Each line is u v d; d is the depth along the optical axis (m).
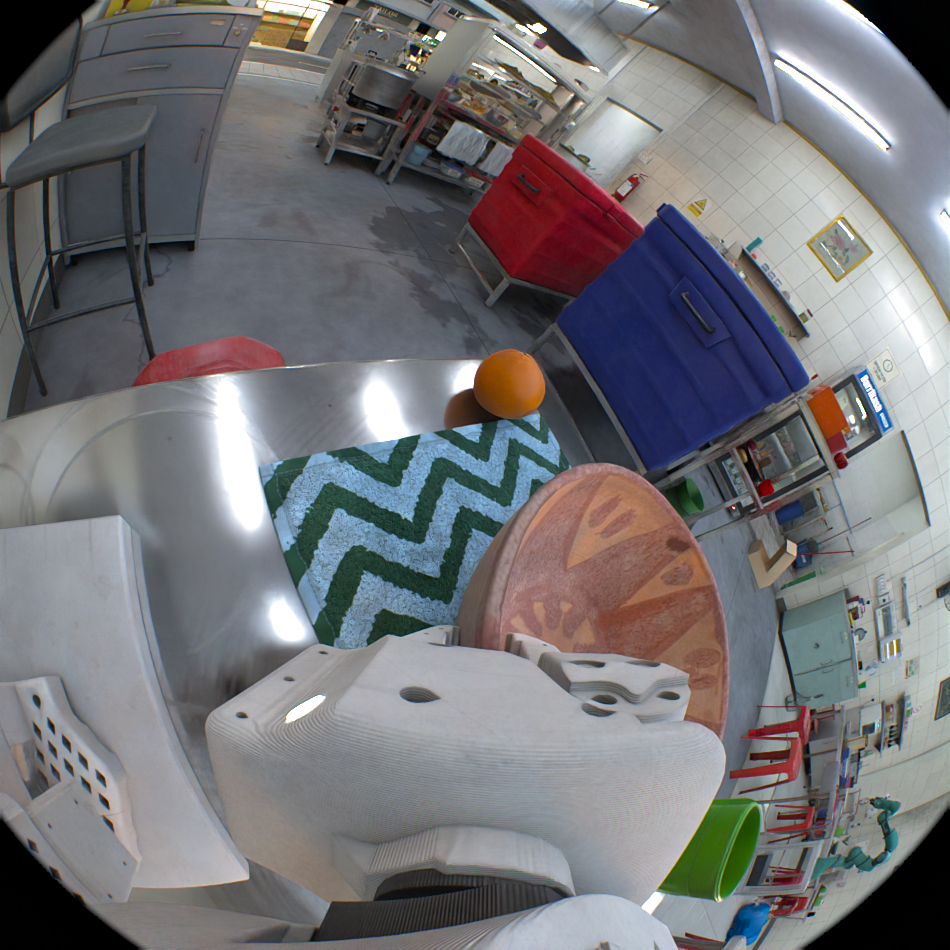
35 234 0.313
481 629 0.100
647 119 2.683
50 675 0.050
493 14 2.747
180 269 0.927
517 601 0.198
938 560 1.229
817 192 1.667
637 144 4.439
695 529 2.164
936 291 0.935
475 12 2.767
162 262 0.887
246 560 0.142
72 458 0.102
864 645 1.900
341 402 0.214
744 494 1.861
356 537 0.176
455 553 0.205
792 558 2.342
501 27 1.108
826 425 1.095
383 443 0.213
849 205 1.442
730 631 1.890
